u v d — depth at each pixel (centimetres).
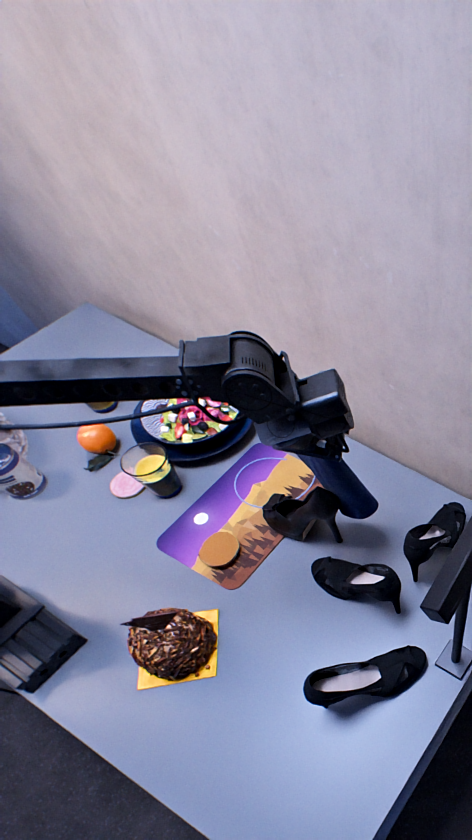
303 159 69.3
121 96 77.2
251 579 96.4
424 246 70.3
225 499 104.5
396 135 60.1
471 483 113.0
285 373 58.2
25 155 102.3
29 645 84.4
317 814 77.8
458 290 73.2
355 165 66.0
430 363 88.7
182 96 71.4
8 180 113.2
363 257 77.6
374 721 85.0
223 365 50.8
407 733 84.4
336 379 58.0
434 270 72.6
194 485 106.1
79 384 48.9
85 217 108.9
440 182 61.9
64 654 85.8
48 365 48.6
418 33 50.8
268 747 82.0
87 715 82.7
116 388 52.3
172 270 107.6
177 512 102.6
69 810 139.1
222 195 82.6
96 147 89.3
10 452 96.0
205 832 75.7
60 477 105.0
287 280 90.9
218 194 82.9
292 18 55.8
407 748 83.3
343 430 62.0
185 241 97.4
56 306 157.0
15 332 200.4
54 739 147.6
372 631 92.8
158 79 71.3
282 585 96.2
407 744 83.6
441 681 89.0
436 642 92.5
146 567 96.3
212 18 60.4
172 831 138.2
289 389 56.9
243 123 69.7
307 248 82.2
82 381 48.7
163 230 98.2
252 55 61.5
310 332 99.7
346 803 78.8
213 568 96.7
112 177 93.5
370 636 92.3
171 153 81.1
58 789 141.4
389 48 53.2
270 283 94.1
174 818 139.7
